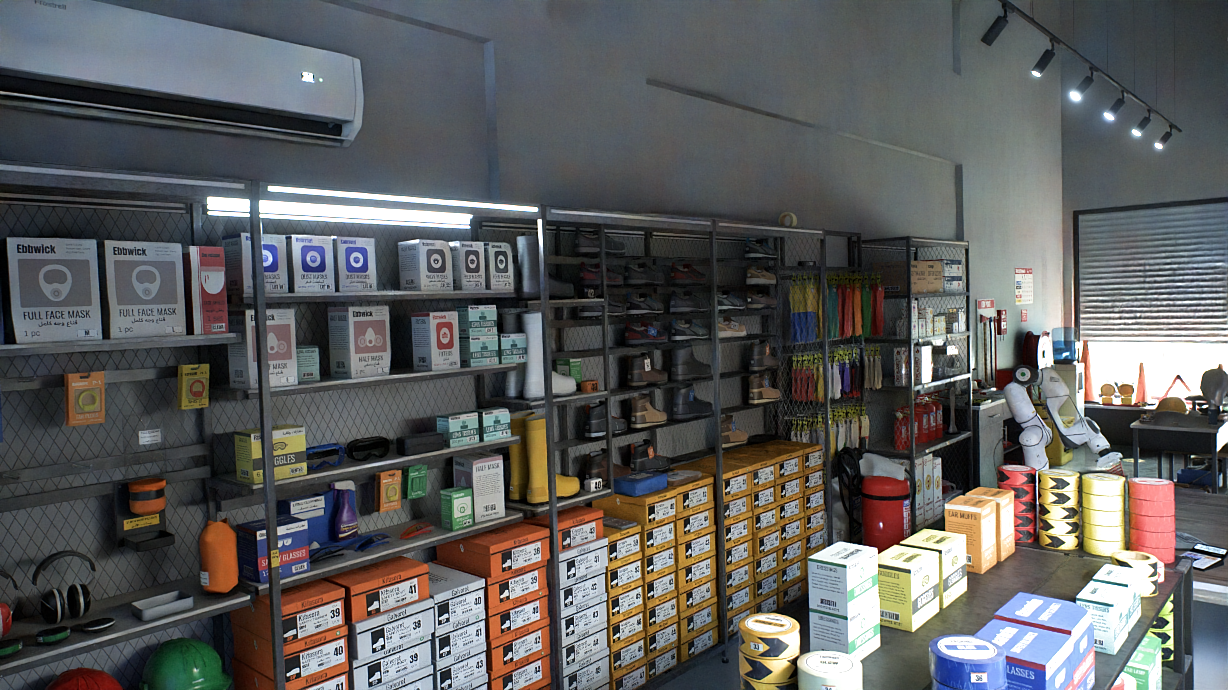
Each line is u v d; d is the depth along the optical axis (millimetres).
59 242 2217
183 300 2455
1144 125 7956
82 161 2641
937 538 2383
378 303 3345
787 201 5795
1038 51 9835
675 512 4037
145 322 2379
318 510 3031
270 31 3088
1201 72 9559
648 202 4582
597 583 3665
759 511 4607
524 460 3665
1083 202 10424
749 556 4559
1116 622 1971
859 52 6442
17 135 2515
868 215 6717
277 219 3037
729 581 4409
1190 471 7307
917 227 7433
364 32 3375
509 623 3291
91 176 2179
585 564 3583
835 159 6307
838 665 1621
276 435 2726
